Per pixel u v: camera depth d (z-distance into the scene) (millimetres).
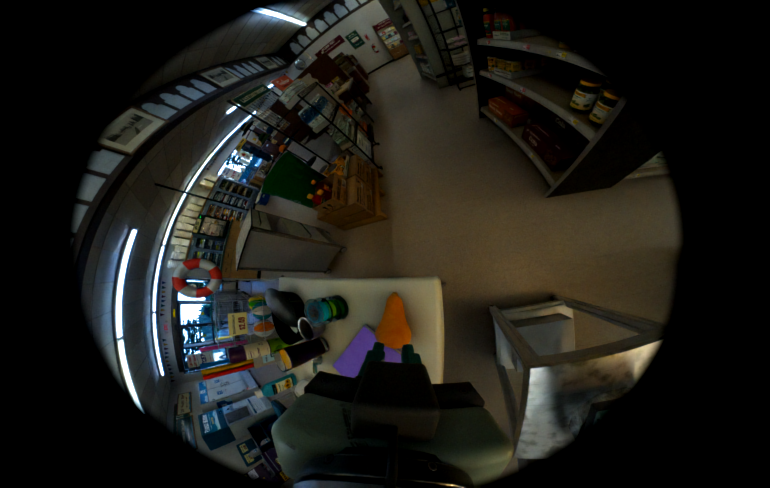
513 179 726
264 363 1157
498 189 780
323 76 1489
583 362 95
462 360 655
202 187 3608
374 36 1876
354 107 1776
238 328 1023
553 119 349
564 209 525
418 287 258
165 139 883
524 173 683
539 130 437
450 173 994
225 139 3645
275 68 2162
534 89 264
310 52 2307
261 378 2344
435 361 200
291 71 3022
